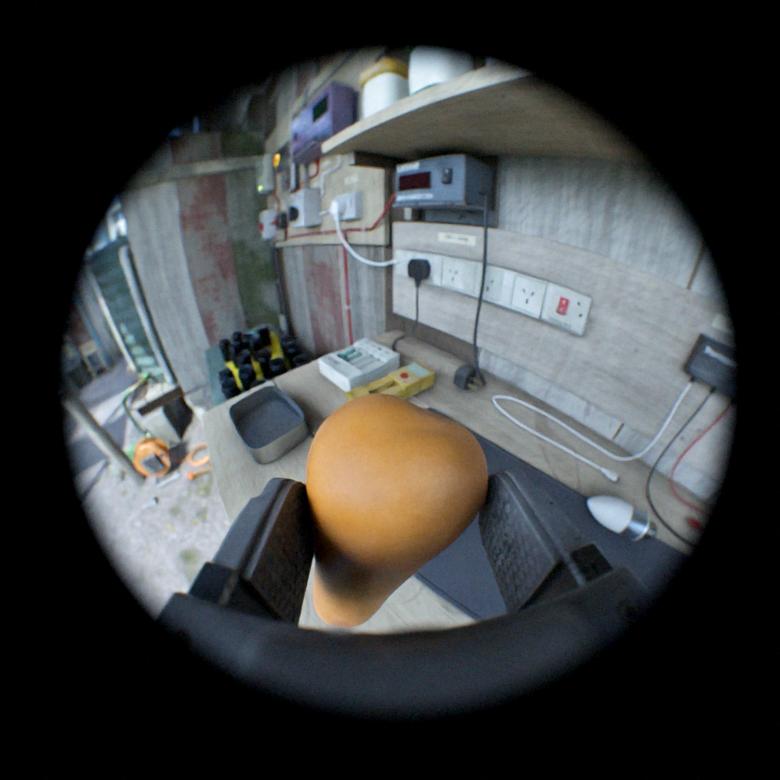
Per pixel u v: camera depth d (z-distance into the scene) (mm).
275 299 1475
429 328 622
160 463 1010
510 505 67
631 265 226
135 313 888
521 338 420
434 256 443
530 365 426
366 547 61
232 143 728
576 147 170
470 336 509
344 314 919
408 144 281
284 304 1439
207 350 1192
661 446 250
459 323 517
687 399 201
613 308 264
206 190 796
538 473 307
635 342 253
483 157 307
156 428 1187
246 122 937
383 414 74
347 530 62
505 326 436
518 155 263
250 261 1225
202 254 981
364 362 492
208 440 347
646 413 265
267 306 1456
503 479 75
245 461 323
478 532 246
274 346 1175
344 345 1009
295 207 671
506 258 371
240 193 943
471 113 159
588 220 245
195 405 1327
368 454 64
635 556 169
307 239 852
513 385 486
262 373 912
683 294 169
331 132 399
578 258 275
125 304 833
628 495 247
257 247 1209
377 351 519
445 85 125
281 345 966
